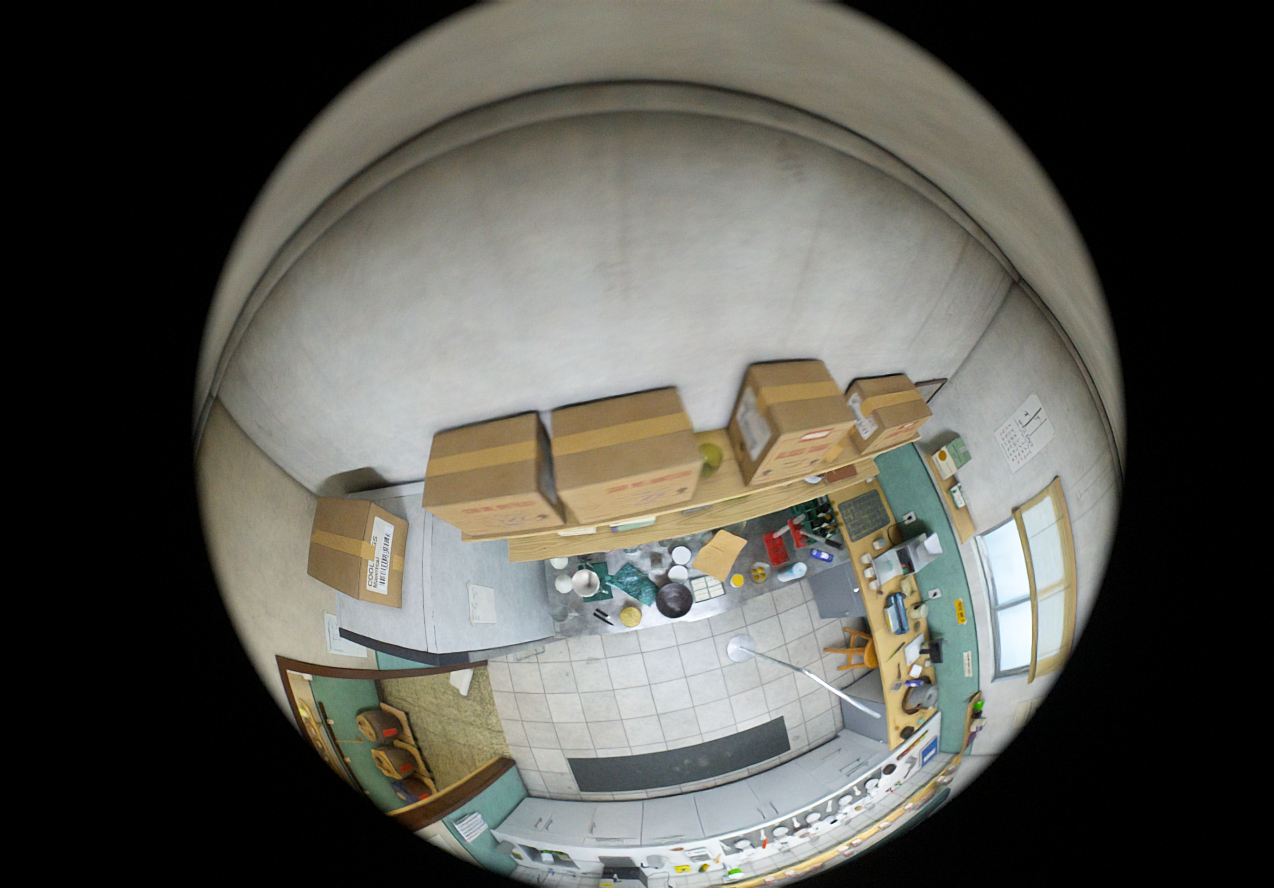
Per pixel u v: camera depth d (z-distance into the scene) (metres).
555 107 0.184
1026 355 0.536
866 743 0.935
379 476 0.743
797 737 1.390
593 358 0.613
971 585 0.902
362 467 0.674
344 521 0.500
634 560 1.583
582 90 0.170
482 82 0.076
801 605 2.136
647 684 1.794
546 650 1.904
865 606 1.405
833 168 0.309
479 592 0.881
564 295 0.471
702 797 0.976
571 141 0.250
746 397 0.768
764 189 0.357
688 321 0.584
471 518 0.631
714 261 0.474
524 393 0.645
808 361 0.738
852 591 1.604
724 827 0.528
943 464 1.142
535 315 0.488
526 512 0.657
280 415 0.336
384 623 0.511
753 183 0.347
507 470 0.598
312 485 0.638
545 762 1.238
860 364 0.835
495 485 0.577
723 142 0.282
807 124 0.225
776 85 0.132
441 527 0.775
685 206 0.376
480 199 0.280
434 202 0.249
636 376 0.690
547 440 0.757
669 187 0.344
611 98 0.190
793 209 0.390
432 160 0.190
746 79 0.135
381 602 0.480
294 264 0.141
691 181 0.339
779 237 0.441
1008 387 0.702
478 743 1.212
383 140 0.079
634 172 0.314
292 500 0.517
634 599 1.459
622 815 0.781
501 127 0.185
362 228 0.207
